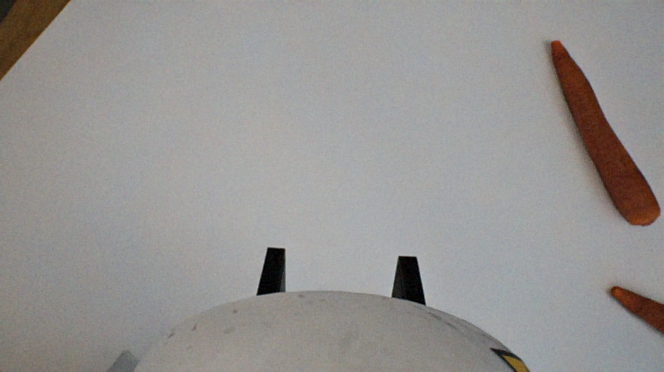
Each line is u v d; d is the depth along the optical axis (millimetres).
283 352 61
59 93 478
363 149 415
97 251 427
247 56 457
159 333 400
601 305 355
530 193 384
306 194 412
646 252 360
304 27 455
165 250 418
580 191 378
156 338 399
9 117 480
